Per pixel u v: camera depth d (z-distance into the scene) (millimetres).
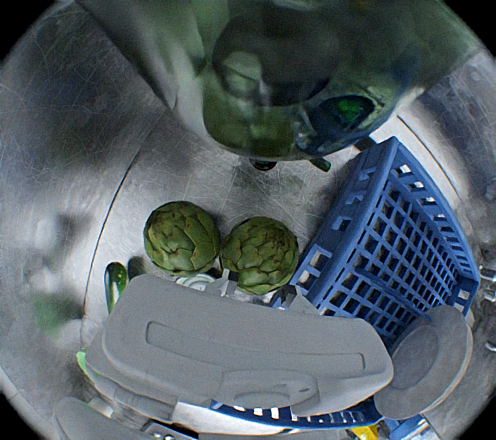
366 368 83
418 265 271
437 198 183
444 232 229
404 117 226
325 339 106
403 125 238
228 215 279
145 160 274
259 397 68
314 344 101
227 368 75
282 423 207
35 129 73
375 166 200
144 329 80
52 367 161
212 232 217
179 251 182
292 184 276
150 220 189
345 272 268
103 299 290
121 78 141
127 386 55
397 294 198
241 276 190
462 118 110
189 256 191
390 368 75
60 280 199
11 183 67
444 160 218
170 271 203
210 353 83
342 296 282
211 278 262
